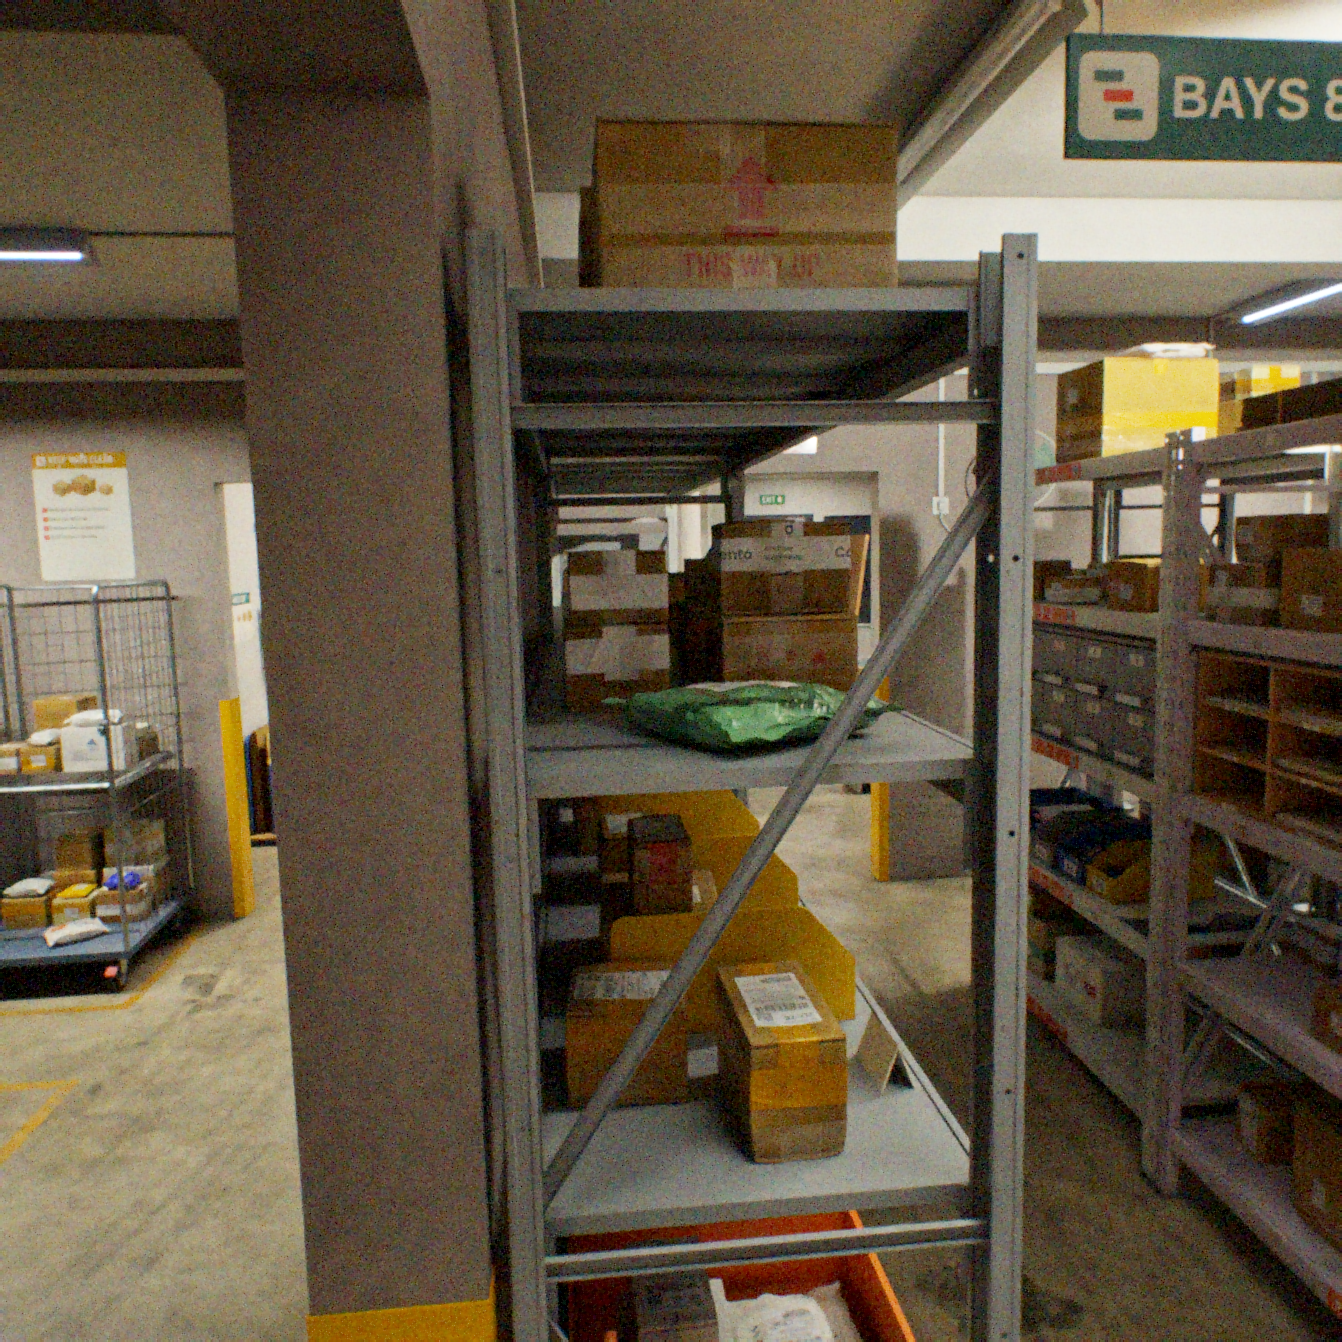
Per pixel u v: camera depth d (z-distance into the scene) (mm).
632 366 1320
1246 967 2639
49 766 4394
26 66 2013
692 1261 994
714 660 1466
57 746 4419
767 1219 1526
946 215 3314
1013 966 973
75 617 4854
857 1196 1051
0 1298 2492
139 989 4269
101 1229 2740
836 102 2589
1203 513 5361
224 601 4943
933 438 5173
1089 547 5320
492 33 1651
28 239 3435
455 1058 911
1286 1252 2296
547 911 1948
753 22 2184
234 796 5019
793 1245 1003
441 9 926
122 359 4747
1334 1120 2292
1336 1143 2241
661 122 1014
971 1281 1062
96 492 4800
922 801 5384
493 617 887
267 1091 3429
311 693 862
